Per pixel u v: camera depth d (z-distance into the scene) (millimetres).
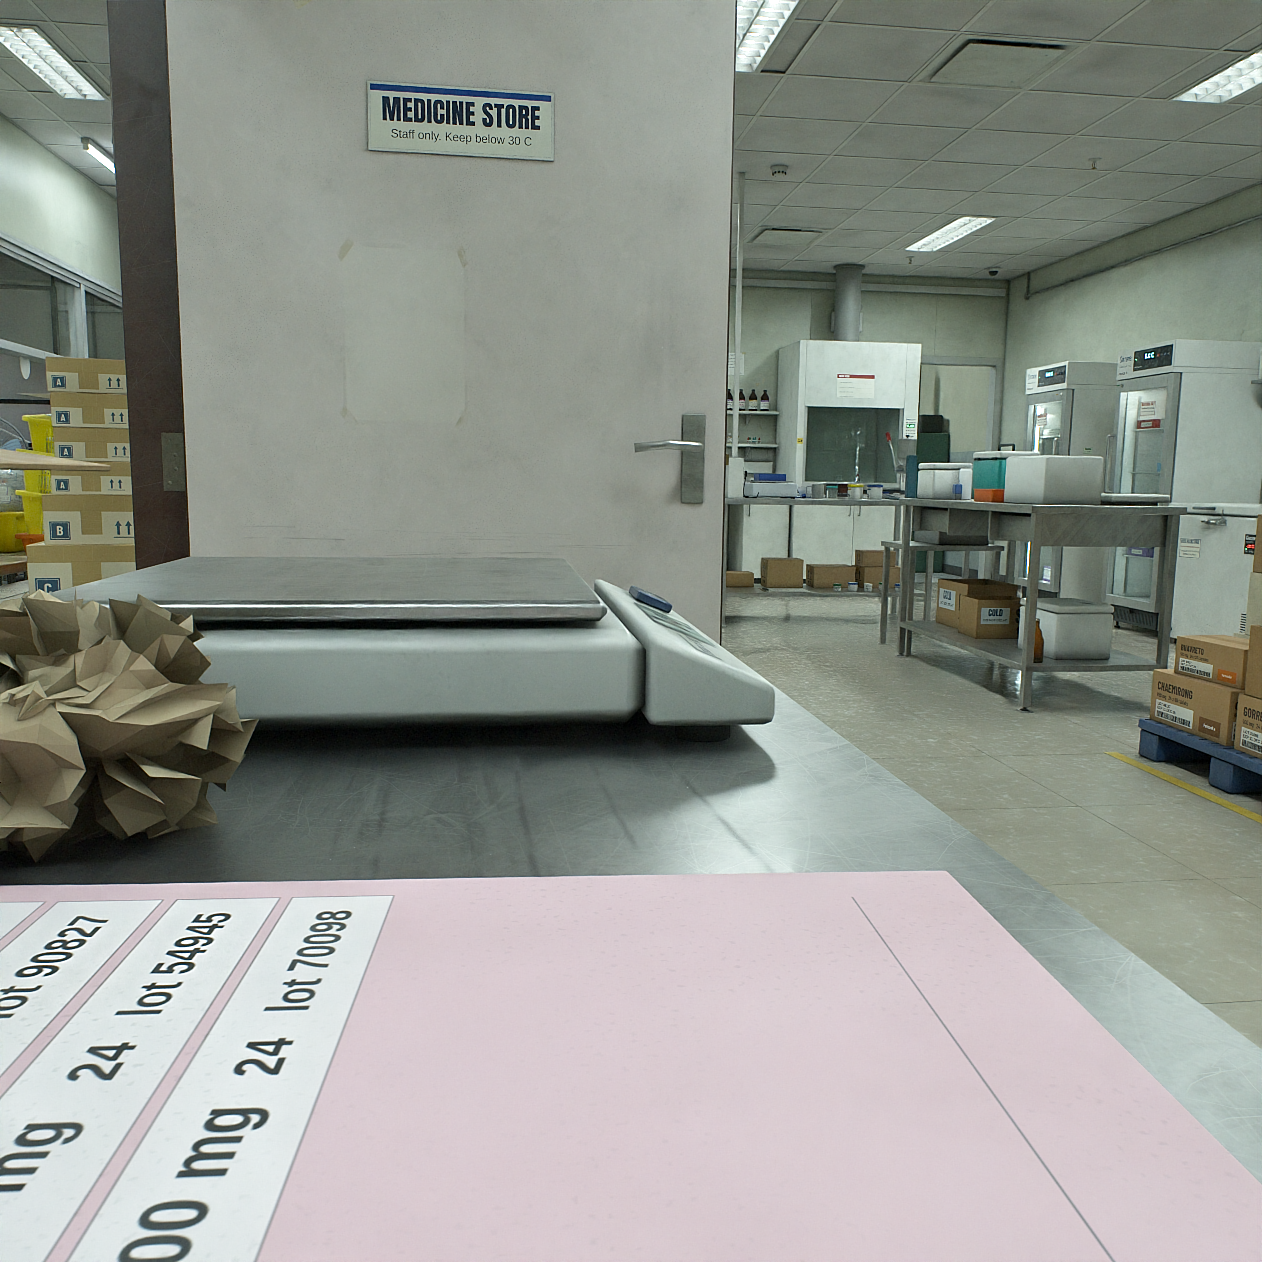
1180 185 6952
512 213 1847
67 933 234
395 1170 155
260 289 1804
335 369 1840
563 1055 187
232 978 214
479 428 1890
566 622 423
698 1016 201
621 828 314
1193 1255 140
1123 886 2612
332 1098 173
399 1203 148
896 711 4580
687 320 1917
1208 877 2681
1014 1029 198
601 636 404
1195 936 2327
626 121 1854
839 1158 159
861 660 5881
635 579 1969
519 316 1873
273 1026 196
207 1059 184
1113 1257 140
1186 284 7615
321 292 1819
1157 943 2289
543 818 323
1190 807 3265
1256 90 5273
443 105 1804
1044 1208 149
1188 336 7595
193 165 1762
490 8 1797
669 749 408
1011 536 4855
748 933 238
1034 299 9756
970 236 8467
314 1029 195
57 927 237
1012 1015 203
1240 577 6029
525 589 439
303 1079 178
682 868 283
